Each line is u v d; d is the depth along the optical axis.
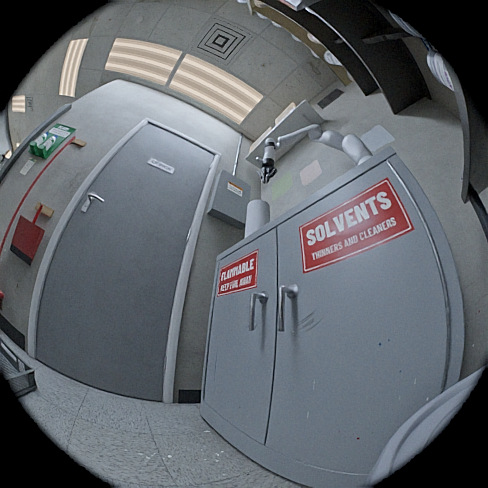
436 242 0.158
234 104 1.710
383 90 0.462
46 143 0.441
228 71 1.296
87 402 0.247
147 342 0.693
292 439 0.202
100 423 0.178
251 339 0.488
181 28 0.673
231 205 1.290
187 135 1.428
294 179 1.345
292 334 0.376
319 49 0.731
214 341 0.661
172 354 0.730
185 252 1.027
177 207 1.105
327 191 0.437
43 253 0.449
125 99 1.080
